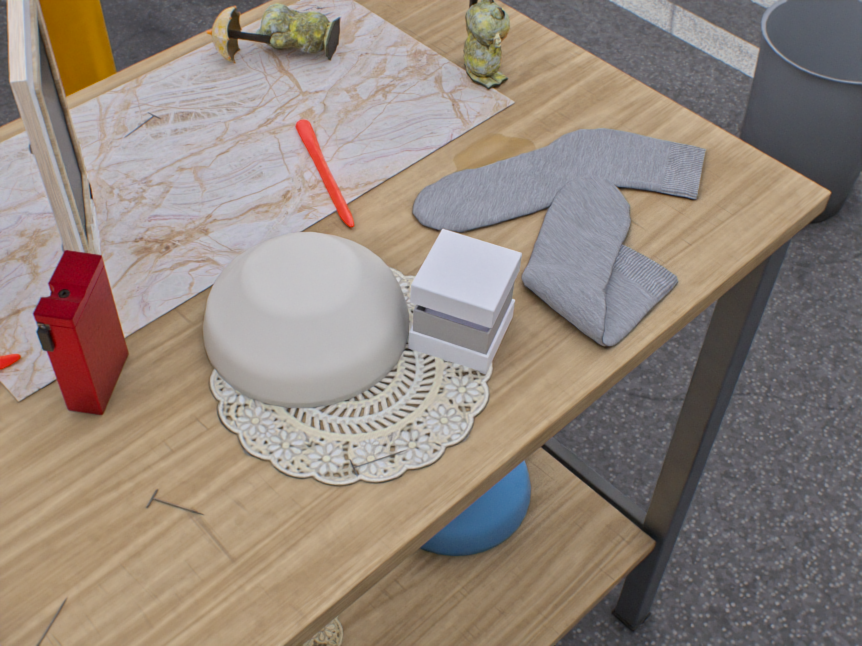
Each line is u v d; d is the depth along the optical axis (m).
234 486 0.702
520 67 1.011
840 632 1.480
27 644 0.628
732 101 2.262
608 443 1.680
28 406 0.741
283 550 0.672
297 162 0.913
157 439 0.725
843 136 1.843
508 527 1.282
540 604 1.238
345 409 0.745
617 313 0.801
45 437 0.724
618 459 1.660
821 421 1.717
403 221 0.870
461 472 0.713
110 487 0.699
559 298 0.794
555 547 1.287
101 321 0.708
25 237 0.846
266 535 0.679
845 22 1.947
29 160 0.907
